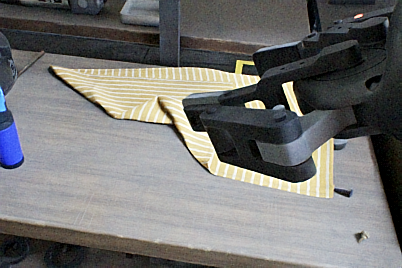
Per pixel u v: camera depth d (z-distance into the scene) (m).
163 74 0.860
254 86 0.196
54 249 0.808
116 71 0.862
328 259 0.535
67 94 0.794
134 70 0.868
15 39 2.599
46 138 0.695
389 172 0.679
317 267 0.528
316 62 0.171
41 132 0.706
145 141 0.698
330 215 0.590
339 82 0.158
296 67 0.178
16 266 0.786
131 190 0.613
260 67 0.272
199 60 2.483
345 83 0.155
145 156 0.670
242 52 0.895
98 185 0.618
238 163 0.179
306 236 0.561
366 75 0.153
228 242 0.549
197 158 0.666
